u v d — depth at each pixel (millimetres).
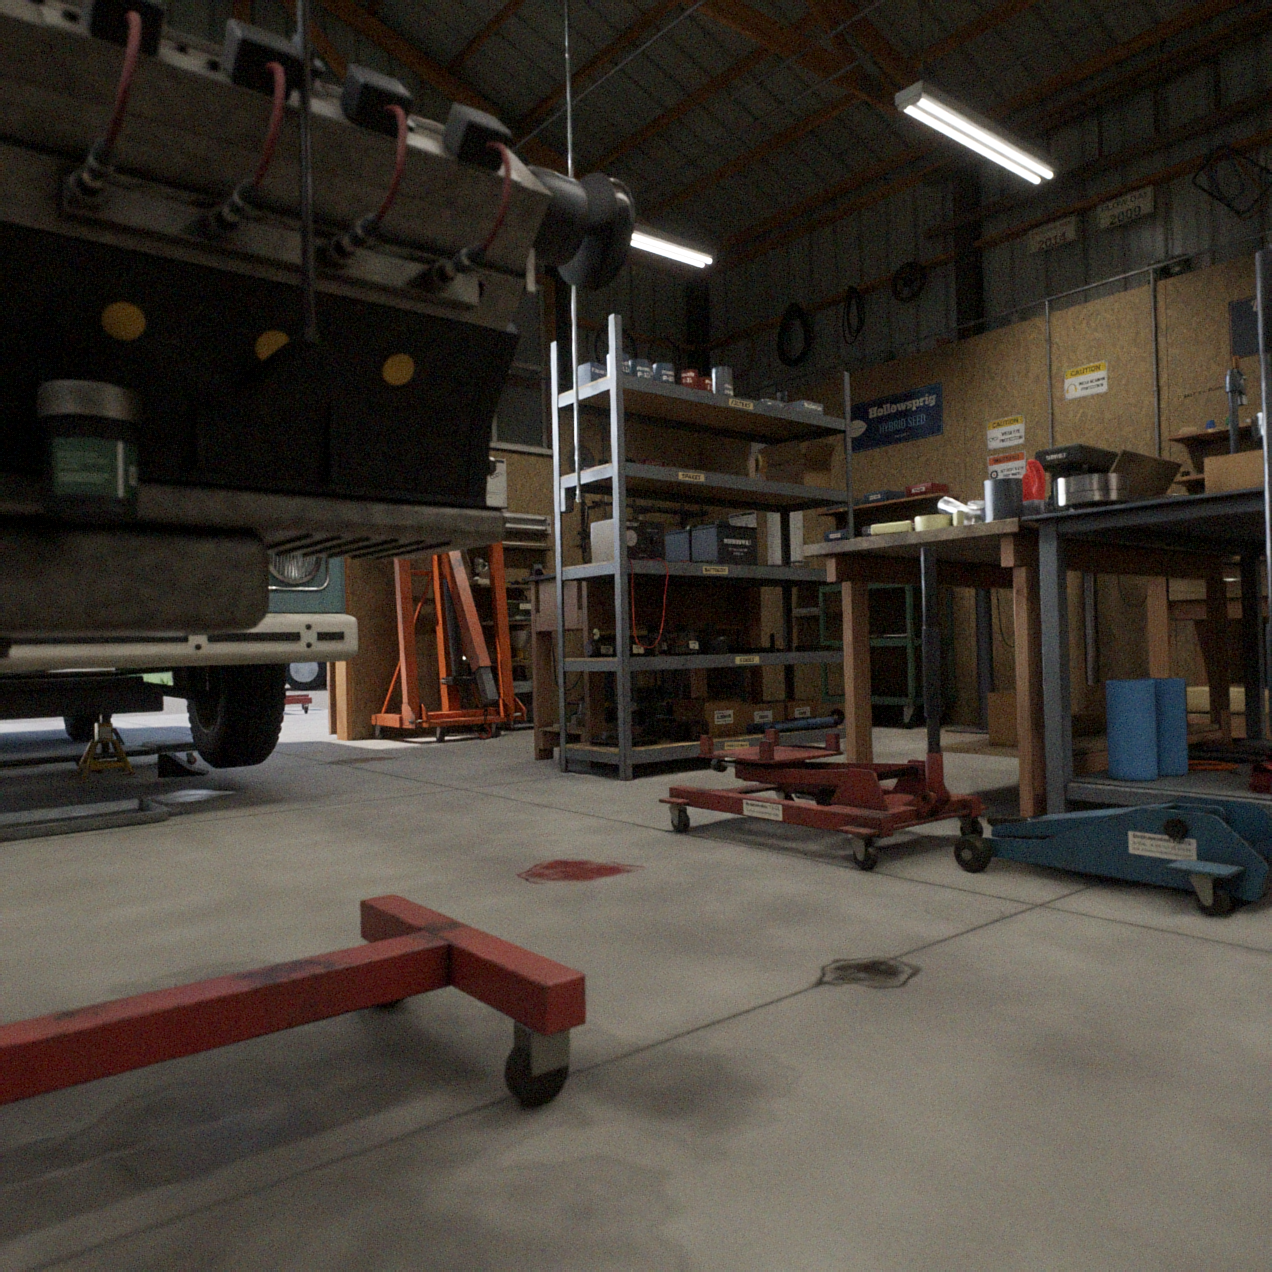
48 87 786
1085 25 4900
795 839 2653
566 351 7214
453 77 6687
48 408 852
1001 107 5966
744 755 2766
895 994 1467
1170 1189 933
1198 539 3099
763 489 4452
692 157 7064
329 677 6201
